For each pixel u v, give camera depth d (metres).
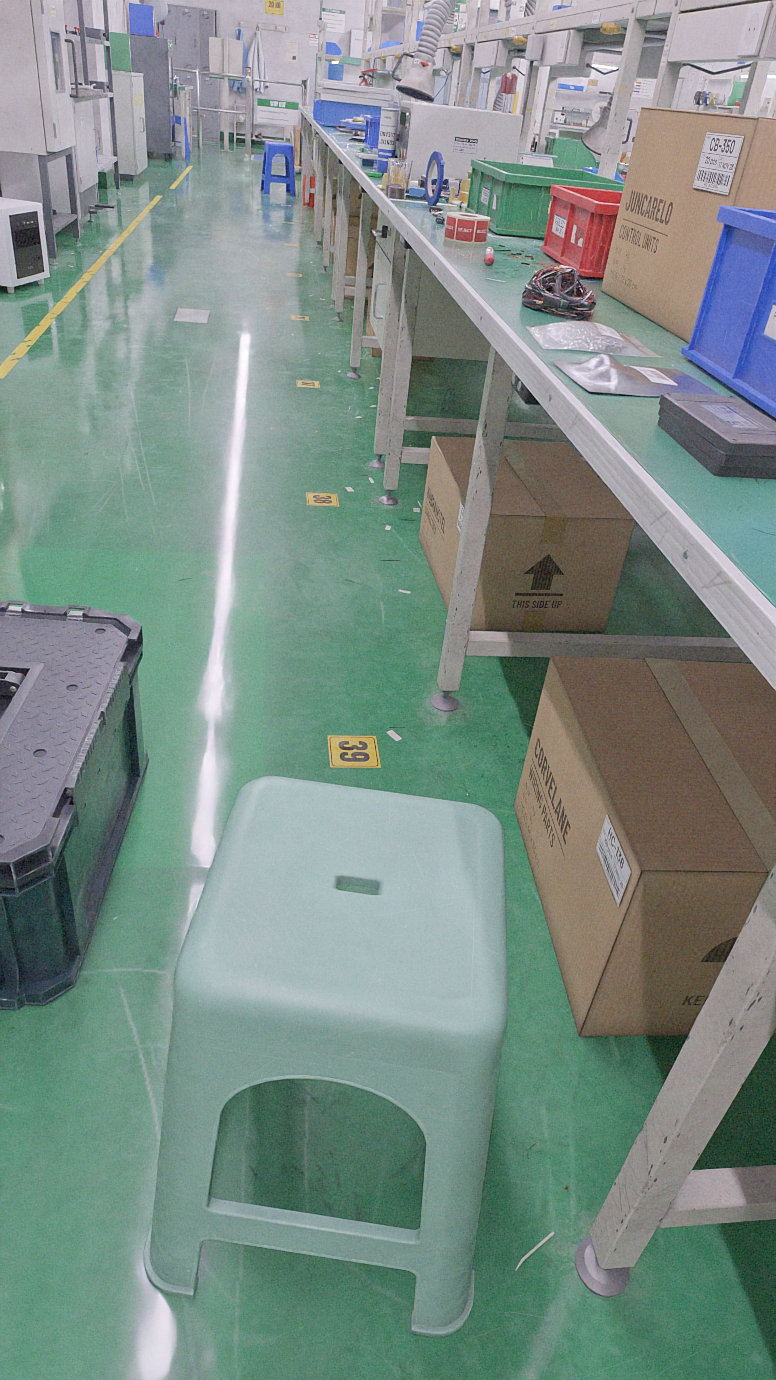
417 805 0.863
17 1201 0.951
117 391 3.281
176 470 2.700
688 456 0.774
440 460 2.191
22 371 3.372
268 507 2.536
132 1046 1.113
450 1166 0.746
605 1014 1.160
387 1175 1.011
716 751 1.202
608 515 1.952
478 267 1.525
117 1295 0.888
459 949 0.725
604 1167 1.043
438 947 0.725
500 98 5.311
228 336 4.113
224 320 4.367
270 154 8.933
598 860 1.136
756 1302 0.939
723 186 1.078
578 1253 0.956
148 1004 1.165
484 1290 0.923
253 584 2.146
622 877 1.051
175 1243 0.851
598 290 1.448
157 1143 1.016
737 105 13.128
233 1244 0.937
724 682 1.356
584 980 1.169
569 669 1.344
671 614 2.227
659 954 1.091
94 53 7.599
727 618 0.579
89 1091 1.060
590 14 2.568
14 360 3.476
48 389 3.224
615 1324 0.909
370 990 0.682
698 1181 0.872
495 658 1.970
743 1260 0.972
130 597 2.038
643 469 0.733
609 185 1.862
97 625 1.420
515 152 2.722
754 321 0.937
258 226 7.143
